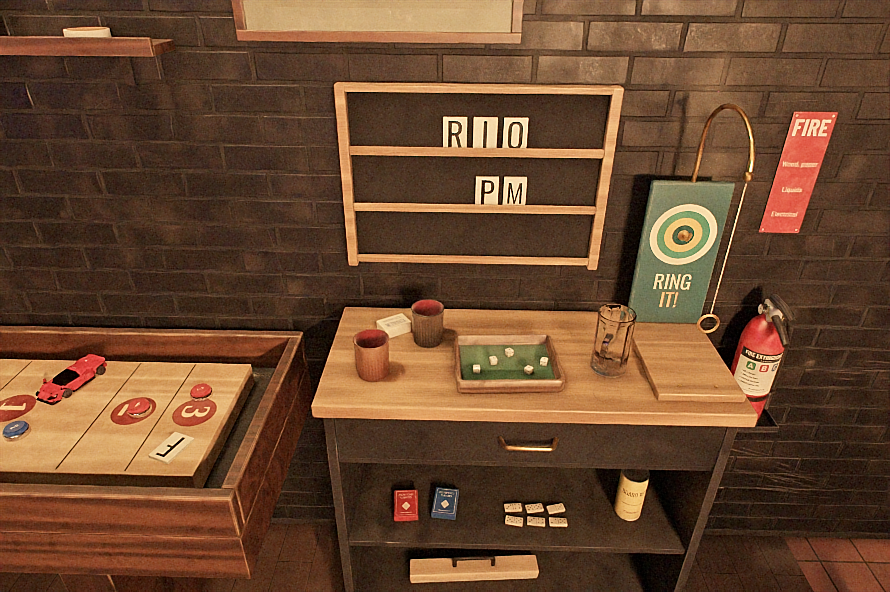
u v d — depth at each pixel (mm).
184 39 1301
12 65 1338
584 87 1290
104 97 1368
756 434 1832
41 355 1681
